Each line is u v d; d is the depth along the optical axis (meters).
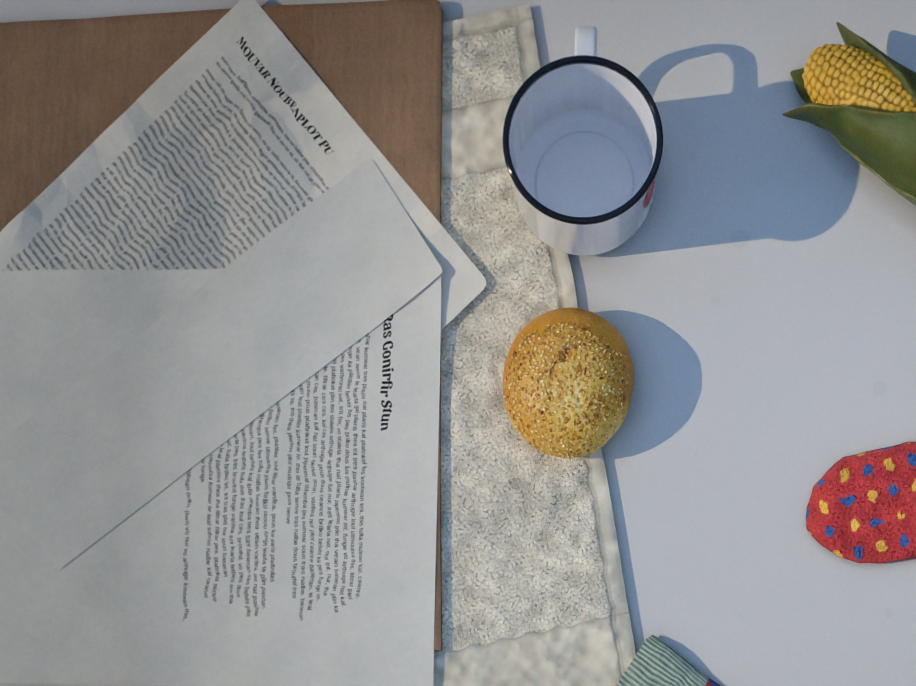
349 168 1.374
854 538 1.344
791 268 1.372
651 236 1.375
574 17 1.392
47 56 1.387
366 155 1.375
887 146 1.326
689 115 1.384
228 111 1.377
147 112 1.379
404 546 1.346
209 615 1.341
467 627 1.345
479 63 1.385
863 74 1.330
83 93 1.383
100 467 1.352
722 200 1.378
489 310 1.367
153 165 1.375
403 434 1.354
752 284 1.371
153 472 1.351
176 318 1.363
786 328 1.368
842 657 1.344
